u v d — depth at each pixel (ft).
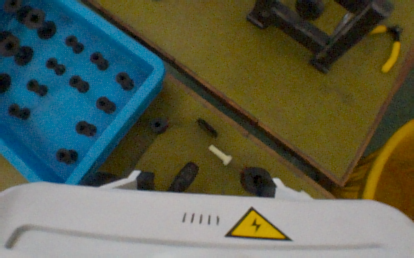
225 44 1.368
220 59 1.350
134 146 1.248
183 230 0.294
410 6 1.475
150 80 1.093
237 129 1.286
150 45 1.365
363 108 1.321
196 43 1.364
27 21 1.191
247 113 1.304
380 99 1.335
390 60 1.347
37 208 0.310
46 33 1.300
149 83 1.090
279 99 1.316
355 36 1.000
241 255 0.200
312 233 0.298
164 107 1.290
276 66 1.352
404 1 1.480
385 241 0.277
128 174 1.221
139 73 1.281
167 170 1.230
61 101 1.241
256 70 1.344
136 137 1.257
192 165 1.009
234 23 1.394
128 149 1.244
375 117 1.314
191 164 1.012
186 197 0.375
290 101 1.316
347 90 1.338
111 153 1.238
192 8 1.406
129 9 1.395
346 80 1.349
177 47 1.356
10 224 0.266
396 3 1.472
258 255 0.267
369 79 1.356
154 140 1.256
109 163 1.228
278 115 1.299
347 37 1.036
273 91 1.324
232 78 1.331
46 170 1.112
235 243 0.276
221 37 1.375
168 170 1.230
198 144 1.259
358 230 0.303
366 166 1.533
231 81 1.328
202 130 1.273
